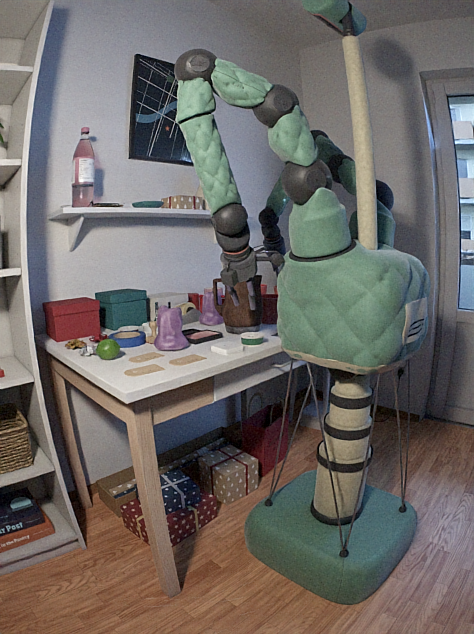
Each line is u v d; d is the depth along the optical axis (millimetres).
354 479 963
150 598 864
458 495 1242
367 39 1747
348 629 713
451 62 1435
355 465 945
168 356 940
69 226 1230
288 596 881
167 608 829
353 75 794
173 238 1603
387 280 731
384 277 735
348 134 2023
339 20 777
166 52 1398
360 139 829
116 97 1279
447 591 759
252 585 939
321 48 1987
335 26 812
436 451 1629
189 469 1523
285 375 2340
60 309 1072
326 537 942
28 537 931
